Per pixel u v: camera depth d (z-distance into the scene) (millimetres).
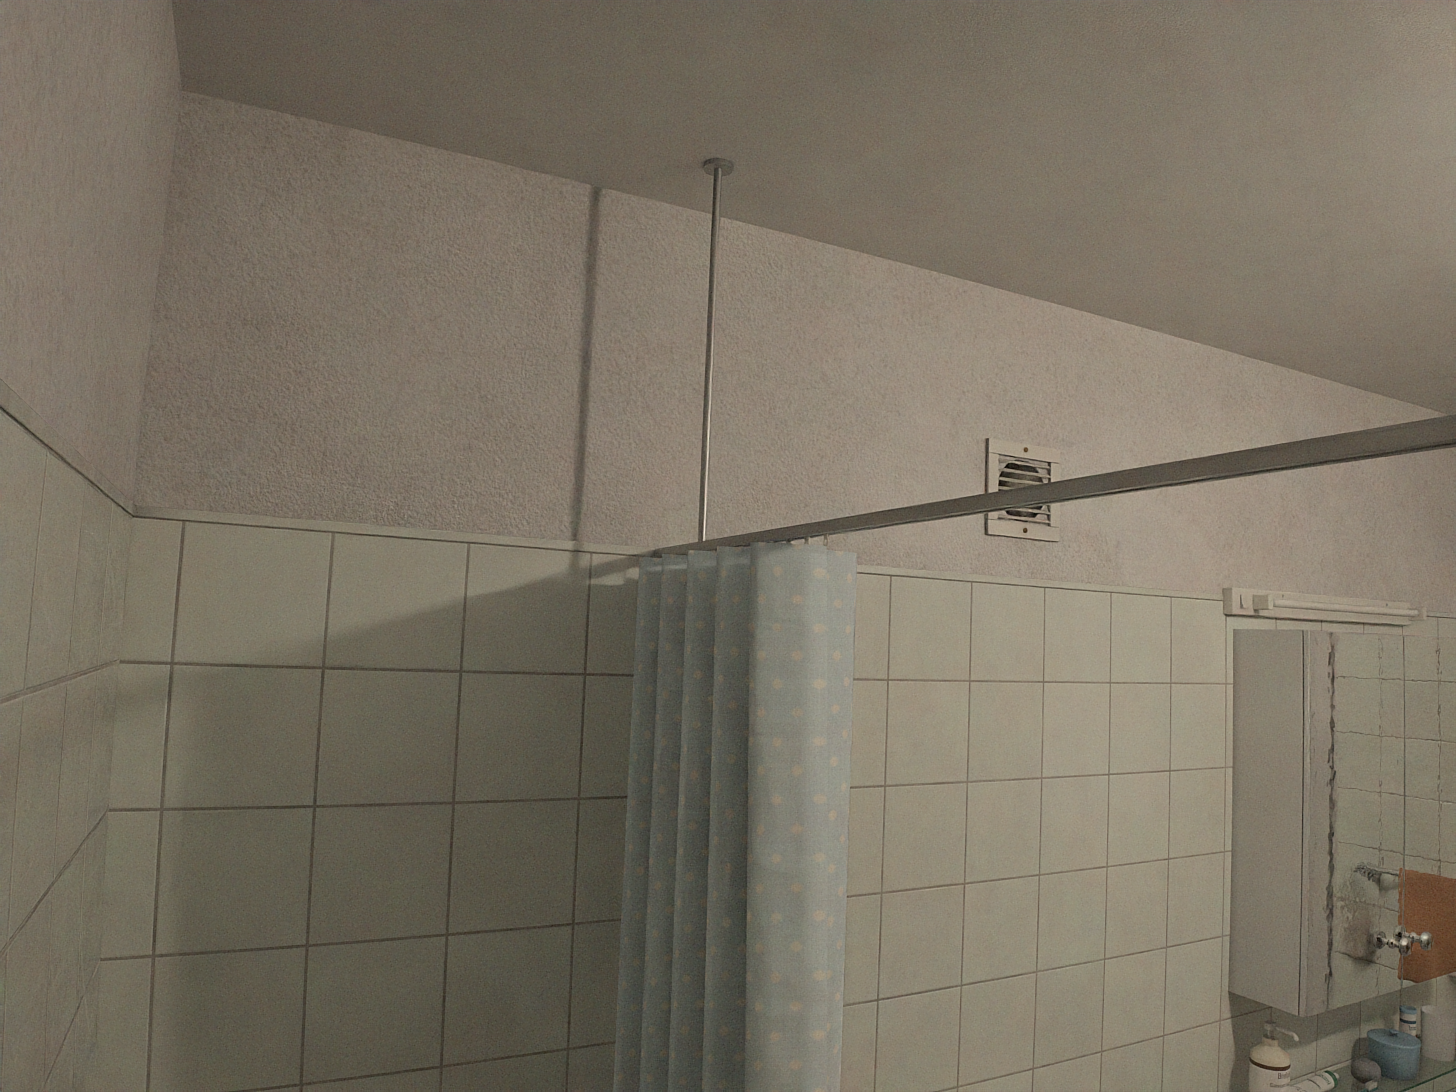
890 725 1372
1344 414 1938
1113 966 1542
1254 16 823
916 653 1401
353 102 1034
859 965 1324
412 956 1062
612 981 1164
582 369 1200
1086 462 1584
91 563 751
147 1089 935
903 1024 1351
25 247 475
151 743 961
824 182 1190
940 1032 1379
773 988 816
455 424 1125
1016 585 1496
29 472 526
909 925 1366
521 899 1122
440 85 998
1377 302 1483
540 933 1129
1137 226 1268
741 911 890
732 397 1293
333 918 1028
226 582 1004
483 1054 1089
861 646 1359
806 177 1179
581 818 1161
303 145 1065
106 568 828
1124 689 1590
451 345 1128
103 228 674
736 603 913
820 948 826
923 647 1407
